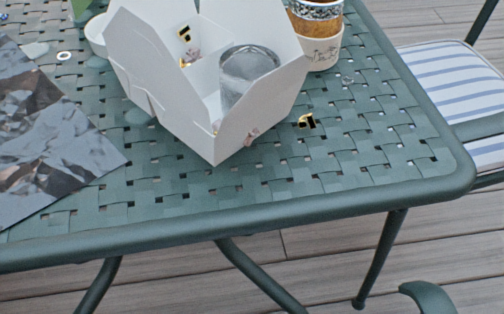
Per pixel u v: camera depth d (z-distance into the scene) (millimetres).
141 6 669
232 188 604
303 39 726
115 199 586
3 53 775
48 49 791
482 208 1506
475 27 1300
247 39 686
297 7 705
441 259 1378
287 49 638
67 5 887
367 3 2341
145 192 595
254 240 1404
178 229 558
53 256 535
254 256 1368
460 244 1414
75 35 821
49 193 586
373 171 630
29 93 710
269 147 654
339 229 1438
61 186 594
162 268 1334
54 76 745
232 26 696
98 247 543
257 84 522
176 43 731
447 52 1255
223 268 1344
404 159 646
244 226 570
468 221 1471
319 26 711
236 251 1169
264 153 645
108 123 677
